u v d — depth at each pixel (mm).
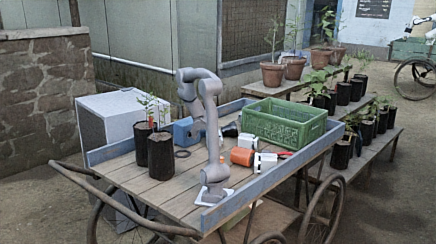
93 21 5143
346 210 2739
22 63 2946
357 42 8685
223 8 4539
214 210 1275
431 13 7536
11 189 2923
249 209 2047
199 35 4402
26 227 2476
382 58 8402
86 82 3432
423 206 2811
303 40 9862
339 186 2361
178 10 4033
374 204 2823
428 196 2950
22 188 2941
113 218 2391
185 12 4127
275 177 1584
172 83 4425
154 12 4263
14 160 3094
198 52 4465
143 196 1475
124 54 4887
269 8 5315
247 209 2037
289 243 2372
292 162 1681
